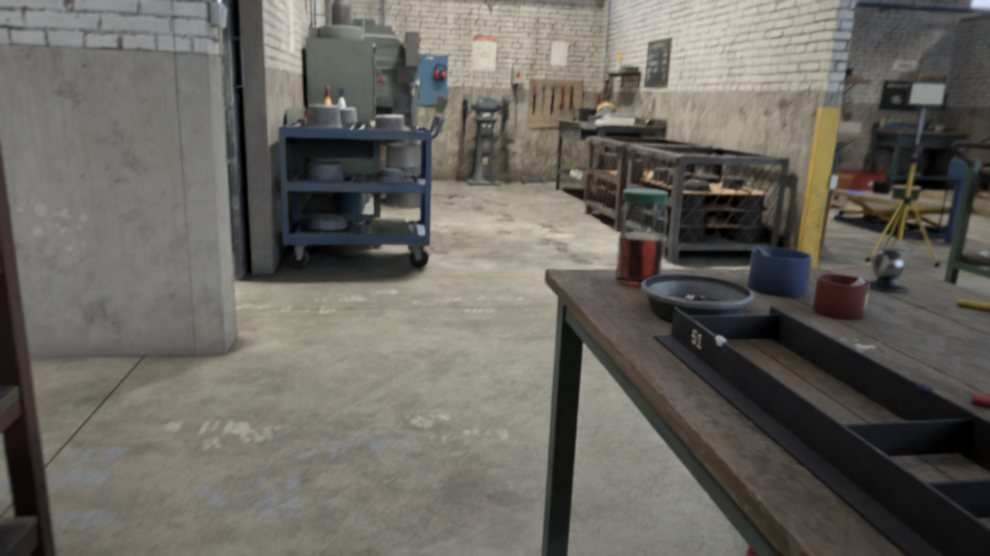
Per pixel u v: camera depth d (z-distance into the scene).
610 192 6.439
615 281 1.149
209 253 2.841
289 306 3.638
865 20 9.640
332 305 3.683
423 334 3.291
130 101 2.657
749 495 0.543
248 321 3.380
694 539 1.817
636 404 0.852
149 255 2.808
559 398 1.216
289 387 2.650
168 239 2.804
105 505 1.867
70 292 2.798
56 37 2.569
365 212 5.307
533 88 9.177
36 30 2.553
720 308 0.902
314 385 2.676
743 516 0.601
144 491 1.937
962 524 0.448
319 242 4.383
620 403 2.620
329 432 2.312
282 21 4.705
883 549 0.472
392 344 3.145
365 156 4.941
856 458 0.546
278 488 1.977
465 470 2.110
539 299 3.939
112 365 2.792
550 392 2.695
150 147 2.708
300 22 5.767
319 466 2.101
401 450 2.214
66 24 2.563
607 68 8.936
